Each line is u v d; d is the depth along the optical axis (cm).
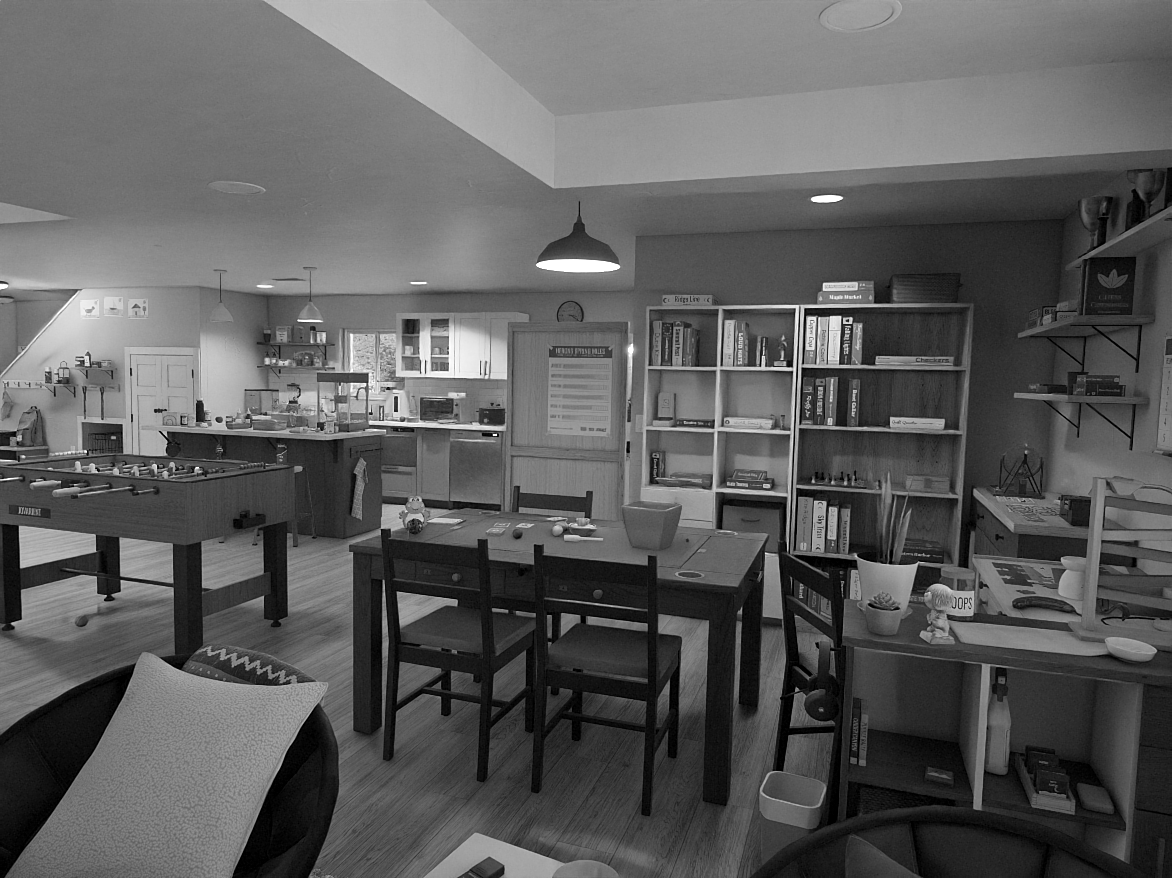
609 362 522.9
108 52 157.7
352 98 180.9
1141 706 176.2
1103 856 115.7
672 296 456.9
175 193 282.7
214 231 514.4
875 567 206.3
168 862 147.8
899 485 445.8
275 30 145.8
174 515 365.3
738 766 287.6
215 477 379.6
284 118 196.3
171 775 156.9
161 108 190.9
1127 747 180.5
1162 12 179.9
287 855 154.3
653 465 479.3
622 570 249.1
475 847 163.3
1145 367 289.6
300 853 149.2
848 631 195.9
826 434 464.1
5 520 403.7
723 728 257.7
